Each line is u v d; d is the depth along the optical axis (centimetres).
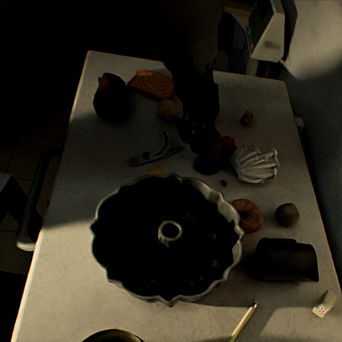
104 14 184.7
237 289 58.5
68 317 49.3
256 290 59.3
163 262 54.2
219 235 61.4
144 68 85.4
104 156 67.0
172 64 47.3
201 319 54.1
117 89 71.4
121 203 53.3
